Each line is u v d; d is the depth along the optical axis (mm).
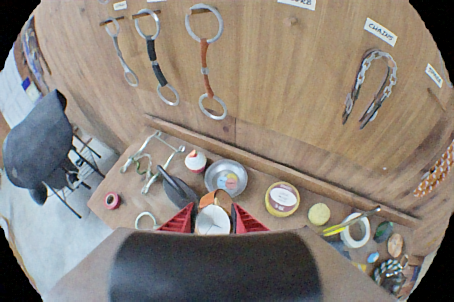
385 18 124
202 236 52
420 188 223
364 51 187
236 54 308
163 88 488
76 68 694
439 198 238
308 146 432
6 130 1620
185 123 622
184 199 455
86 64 616
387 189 380
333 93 273
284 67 285
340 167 427
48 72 1054
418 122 193
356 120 284
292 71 284
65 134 854
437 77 104
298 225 475
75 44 524
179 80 433
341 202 497
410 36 110
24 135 645
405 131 226
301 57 255
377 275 322
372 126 271
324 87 274
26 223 1118
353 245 394
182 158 622
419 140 211
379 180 377
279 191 502
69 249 1092
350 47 197
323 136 359
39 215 1233
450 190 174
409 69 150
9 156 537
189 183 567
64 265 978
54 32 503
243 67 325
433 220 298
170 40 340
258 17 233
